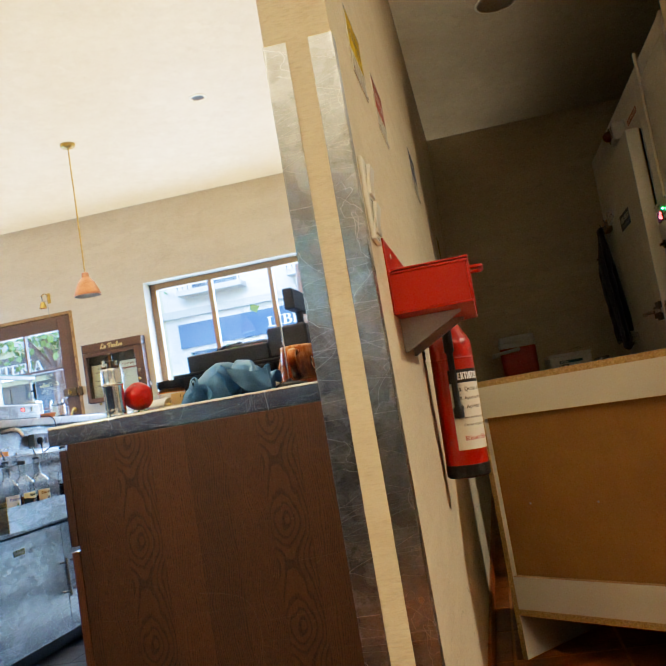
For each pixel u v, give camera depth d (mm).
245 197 7050
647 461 2291
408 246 2409
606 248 5345
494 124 6680
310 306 1428
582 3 4756
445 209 6737
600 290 6470
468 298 1621
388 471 1381
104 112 5149
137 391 1802
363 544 1379
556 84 6004
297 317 2369
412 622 1355
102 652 1676
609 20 5051
